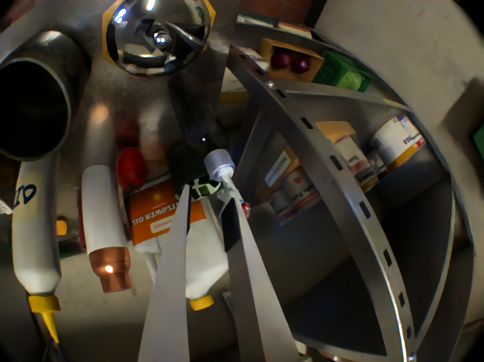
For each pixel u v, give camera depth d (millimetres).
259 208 626
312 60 590
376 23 474
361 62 660
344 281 398
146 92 200
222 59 205
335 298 333
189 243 318
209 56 194
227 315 433
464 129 281
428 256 187
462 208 331
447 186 333
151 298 55
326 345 185
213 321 416
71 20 67
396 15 336
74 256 384
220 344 382
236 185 386
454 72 219
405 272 216
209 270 300
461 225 350
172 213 340
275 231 595
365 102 293
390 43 476
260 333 61
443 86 319
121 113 206
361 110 318
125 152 242
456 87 246
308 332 250
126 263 219
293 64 585
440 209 279
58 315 267
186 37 118
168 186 364
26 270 74
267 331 62
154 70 136
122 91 180
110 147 243
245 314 75
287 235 597
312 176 164
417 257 221
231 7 140
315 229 630
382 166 652
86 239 202
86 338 271
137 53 111
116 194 268
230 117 591
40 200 123
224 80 447
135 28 90
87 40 99
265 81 194
